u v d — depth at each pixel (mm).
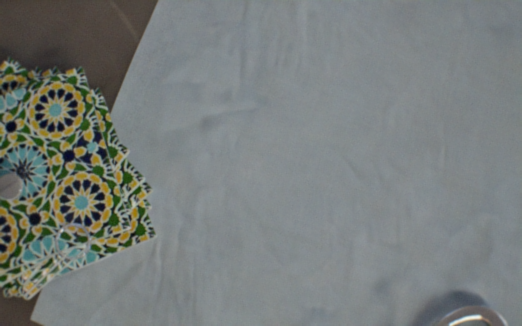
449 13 509
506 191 478
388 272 465
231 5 508
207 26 504
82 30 504
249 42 501
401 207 475
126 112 488
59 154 434
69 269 449
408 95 493
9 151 435
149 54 498
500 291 462
